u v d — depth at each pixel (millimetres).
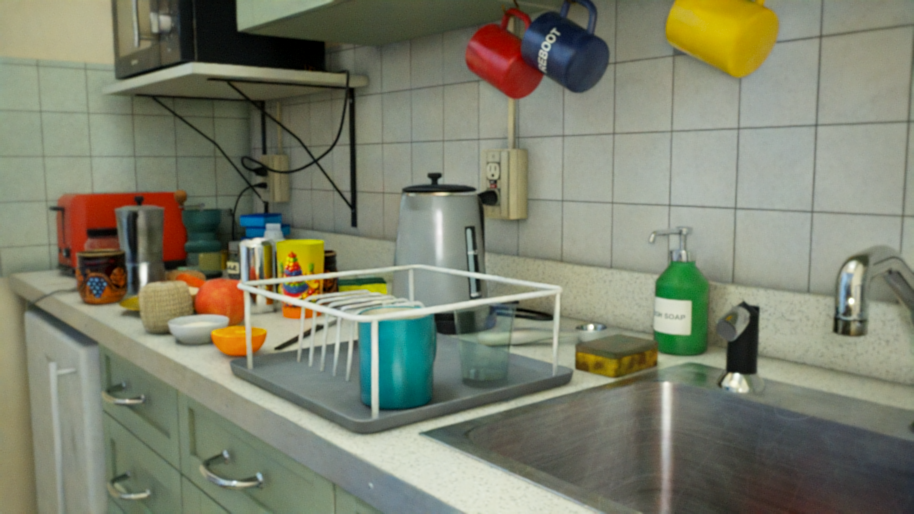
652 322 1194
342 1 1264
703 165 1128
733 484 875
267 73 1622
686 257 1062
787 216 1037
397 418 772
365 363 823
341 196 1835
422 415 792
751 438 858
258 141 2226
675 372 970
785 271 1045
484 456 694
